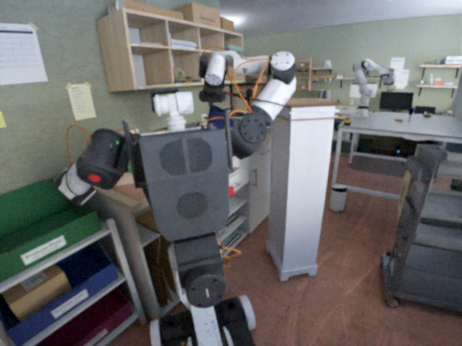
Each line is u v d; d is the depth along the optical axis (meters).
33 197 1.139
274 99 0.730
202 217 0.610
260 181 2.102
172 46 1.412
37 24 1.035
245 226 2.119
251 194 2.000
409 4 2.873
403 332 1.225
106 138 0.624
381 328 1.266
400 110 4.086
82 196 0.733
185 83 1.548
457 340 1.131
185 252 0.650
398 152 4.052
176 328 1.162
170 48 1.390
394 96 3.922
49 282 1.009
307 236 1.562
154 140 0.501
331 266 1.773
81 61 1.246
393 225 2.199
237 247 2.062
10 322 0.941
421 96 3.819
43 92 1.124
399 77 3.919
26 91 1.061
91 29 1.250
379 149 4.514
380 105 4.083
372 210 2.483
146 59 1.533
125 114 1.542
